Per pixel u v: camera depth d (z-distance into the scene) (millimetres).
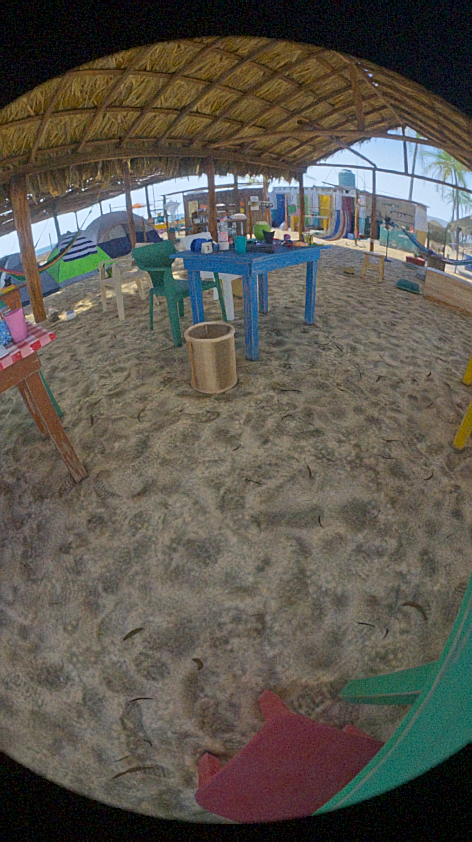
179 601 946
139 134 2822
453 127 1768
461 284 3030
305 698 648
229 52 1238
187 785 390
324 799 168
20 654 705
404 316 2875
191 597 957
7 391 2153
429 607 805
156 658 780
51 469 1447
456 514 1083
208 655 793
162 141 3146
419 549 999
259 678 721
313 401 1755
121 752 477
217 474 1385
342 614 863
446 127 1897
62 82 890
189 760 481
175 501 1287
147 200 8572
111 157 2858
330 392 1820
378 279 4181
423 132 3178
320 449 1466
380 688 416
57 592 944
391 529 1093
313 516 1184
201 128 3242
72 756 411
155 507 1261
